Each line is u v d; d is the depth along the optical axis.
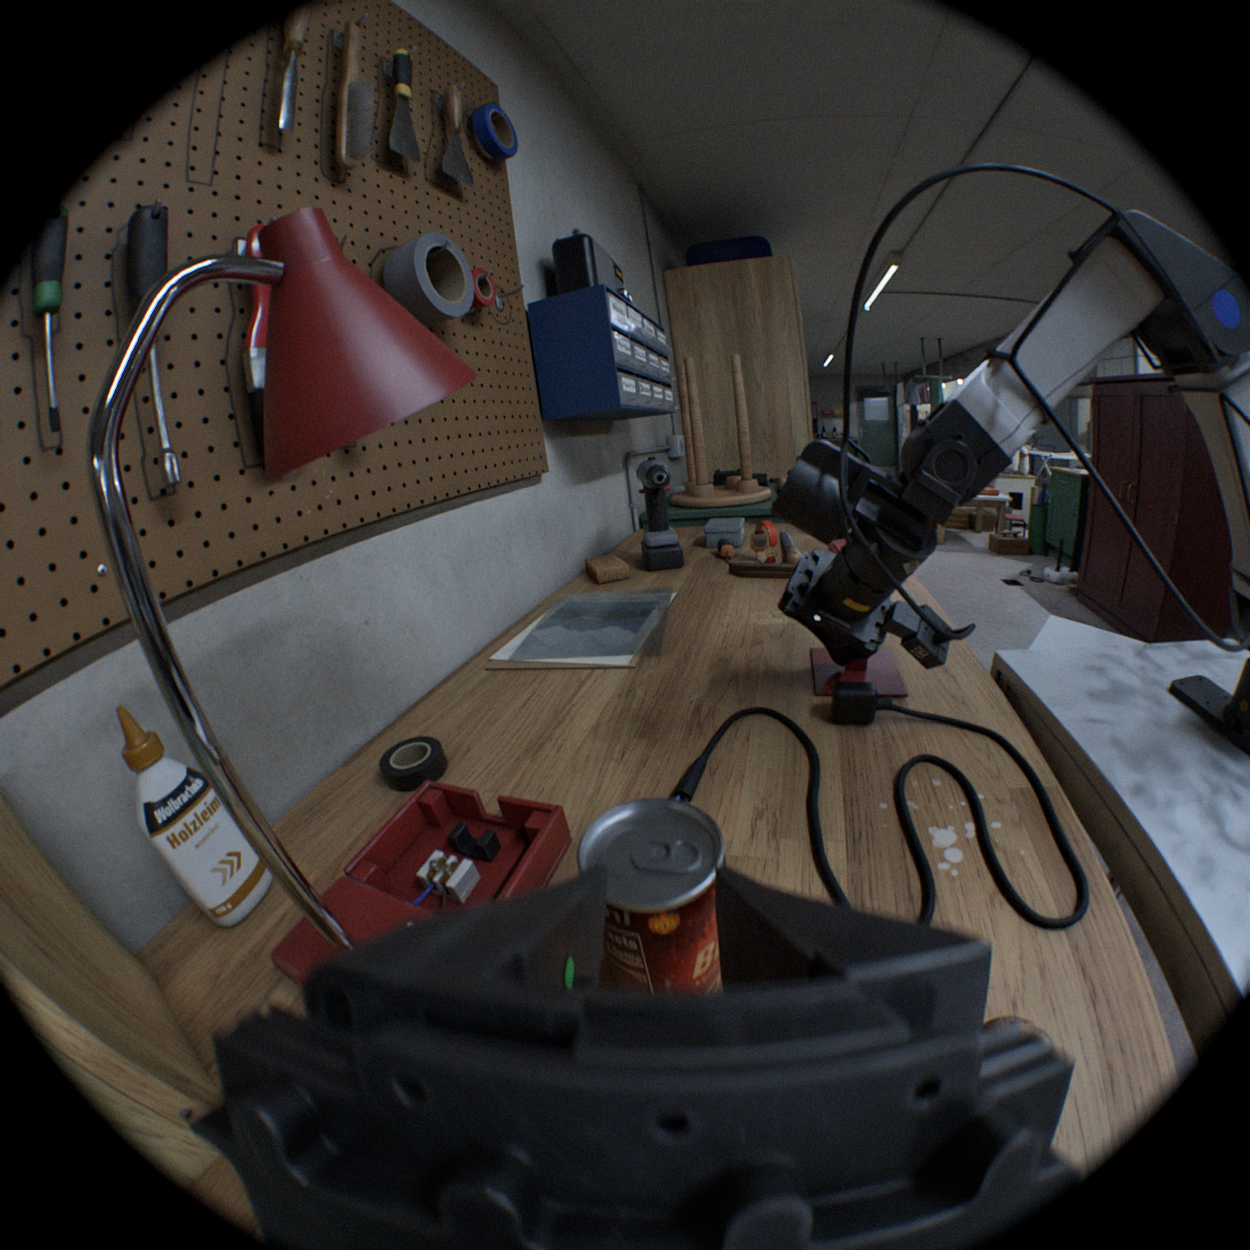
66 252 0.114
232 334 0.274
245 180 0.224
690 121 0.991
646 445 1.517
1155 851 0.170
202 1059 0.137
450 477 0.587
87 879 0.182
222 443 0.291
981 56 0.423
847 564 0.348
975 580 3.031
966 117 0.714
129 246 0.148
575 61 0.668
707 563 0.933
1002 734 0.335
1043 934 0.172
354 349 0.160
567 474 0.971
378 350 0.166
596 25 0.535
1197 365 0.142
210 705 0.312
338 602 0.453
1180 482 1.298
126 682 0.240
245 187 0.228
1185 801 0.186
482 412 0.642
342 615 0.459
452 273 0.469
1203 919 0.113
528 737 0.446
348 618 0.467
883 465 9.231
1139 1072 0.078
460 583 0.655
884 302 3.169
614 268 0.877
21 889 0.086
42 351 0.128
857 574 0.339
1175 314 0.137
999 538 3.509
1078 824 0.228
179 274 0.097
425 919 0.057
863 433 9.090
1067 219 1.121
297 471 0.369
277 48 0.163
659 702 0.477
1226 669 0.282
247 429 0.311
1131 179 0.621
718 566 0.904
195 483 0.273
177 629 0.284
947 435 0.252
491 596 0.729
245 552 0.325
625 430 1.317
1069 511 2.859
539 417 0.802
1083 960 0.147
